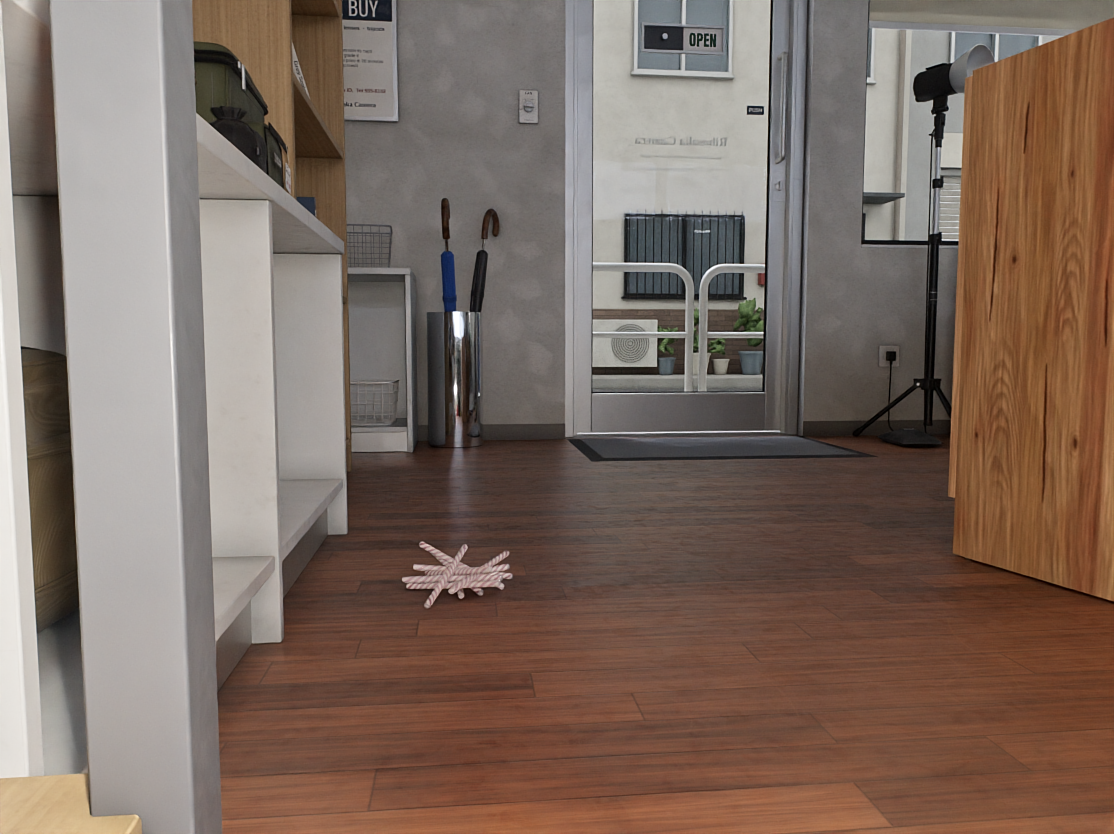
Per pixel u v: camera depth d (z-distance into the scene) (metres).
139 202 0.322
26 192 0.967
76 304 0.323
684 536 1.653
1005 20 3.468
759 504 1.984
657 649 1.040
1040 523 1.335
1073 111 1.261
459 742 0.797
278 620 1.058
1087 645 1.055
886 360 3.460
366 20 3.121
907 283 3.461
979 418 1.441
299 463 1.643
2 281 0.423
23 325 0.995
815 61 3.339
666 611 1.188
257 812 0.678
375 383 2.955
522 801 0.694
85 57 0.316
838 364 3.458
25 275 0.990
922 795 0.703
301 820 0.666
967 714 0.858
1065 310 1.283
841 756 0.770
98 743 0.338
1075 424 1.273
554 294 3.303
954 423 1.497
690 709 0.869
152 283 0.325
